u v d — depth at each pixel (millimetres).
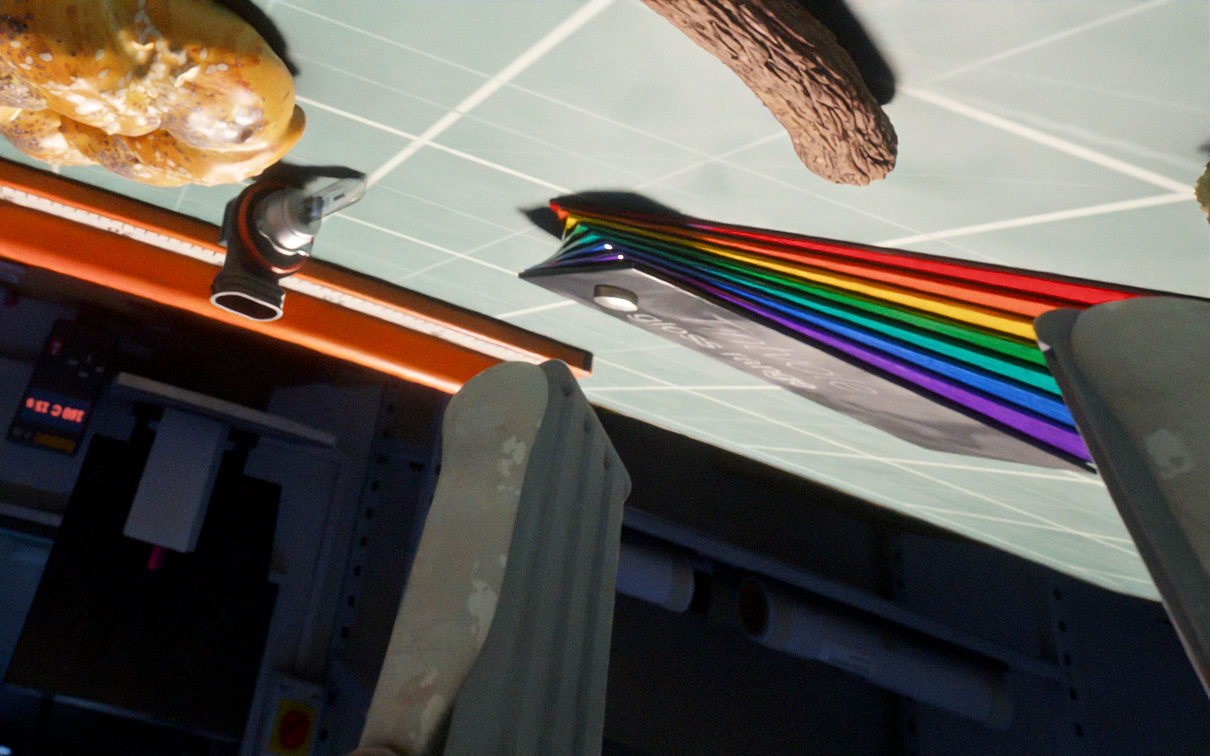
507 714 67
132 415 1979
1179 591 56
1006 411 258
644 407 518
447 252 330
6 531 3975
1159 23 124
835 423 409
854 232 213
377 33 185
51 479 1900
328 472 2039
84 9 174
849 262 223
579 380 499
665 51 162
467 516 80
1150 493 60
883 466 466
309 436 1561
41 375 1729
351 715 1893
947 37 138
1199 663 55
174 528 1546
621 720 2024
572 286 259
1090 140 153
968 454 307
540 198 250
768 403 412
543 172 232
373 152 252
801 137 149
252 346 1792
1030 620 2359
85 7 174
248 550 1718
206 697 1531
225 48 183
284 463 2022
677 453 2270
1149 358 66
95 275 397
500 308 391
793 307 238
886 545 2299
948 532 1984
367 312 419
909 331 235
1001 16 130
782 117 143
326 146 258
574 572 79
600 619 81
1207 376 63
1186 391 63
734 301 238
